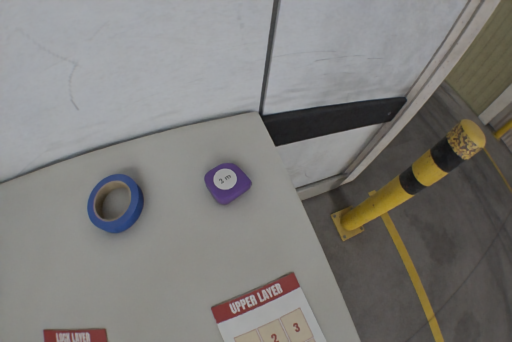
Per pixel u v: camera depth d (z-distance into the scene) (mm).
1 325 175
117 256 298
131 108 378
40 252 271
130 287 275
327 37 386
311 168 1014
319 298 295
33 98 250
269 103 518
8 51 167
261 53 381
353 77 525
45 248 277
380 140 975
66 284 255
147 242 318
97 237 308
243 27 320
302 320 273
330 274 316
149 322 252
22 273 241
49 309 224
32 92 241
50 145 349
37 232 288
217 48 341
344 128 713
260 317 273
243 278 305
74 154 404
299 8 313
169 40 294
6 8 123
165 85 368
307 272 316
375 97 649
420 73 597
